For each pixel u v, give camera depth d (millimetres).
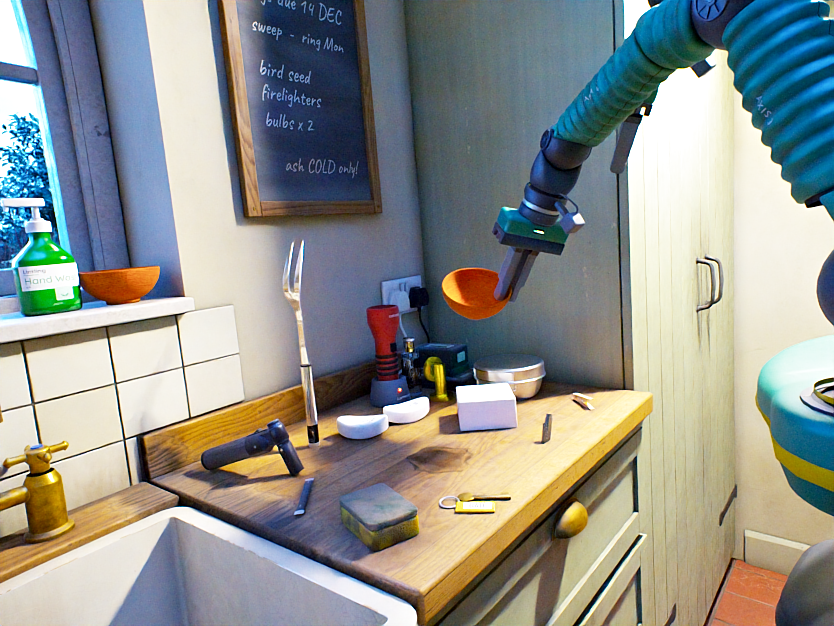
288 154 1118
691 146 1474
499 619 753
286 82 1111
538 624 841
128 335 892
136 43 939
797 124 523
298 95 1134
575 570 940
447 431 1018
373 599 590
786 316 1881
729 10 560
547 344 1285
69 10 983
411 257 1432
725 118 1769
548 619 866
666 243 1329
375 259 1329
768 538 2009
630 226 1140
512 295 985
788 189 1825
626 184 1128
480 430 1010
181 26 956
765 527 2020
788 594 738
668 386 1371
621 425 1013
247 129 1035
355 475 865
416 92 1398
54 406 815
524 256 960
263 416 1076
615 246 1158
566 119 812
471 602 685
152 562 793
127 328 891
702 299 1606
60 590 708
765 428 1970
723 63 1726
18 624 679
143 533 783
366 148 1283
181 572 821
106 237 1033
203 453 927
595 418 1027
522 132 1244
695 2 585
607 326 1193
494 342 1371
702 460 1651
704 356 1641
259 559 691
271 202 1078
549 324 1274
